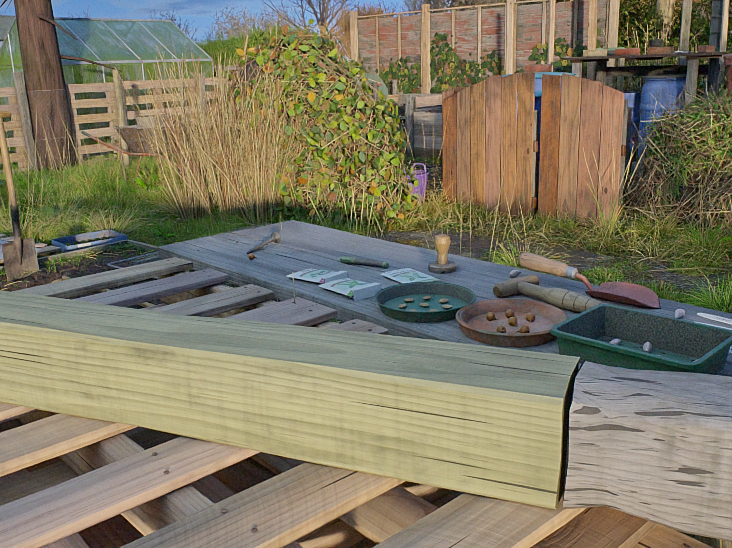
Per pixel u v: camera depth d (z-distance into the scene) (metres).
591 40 8.375
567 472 0.712
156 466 0.843
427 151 9.292
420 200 5.749
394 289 1.522
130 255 4.528
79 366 0.937
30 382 0.980
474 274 1.681
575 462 0.706
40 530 0.733
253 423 0.849
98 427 0.939
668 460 0.673
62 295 1.541
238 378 0.843
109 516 0.773
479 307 1.390
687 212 4.905
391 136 5.356
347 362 0.805
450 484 0.768
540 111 5.674
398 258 1.841
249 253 1.942
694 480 0.666
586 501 0.717
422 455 0.772
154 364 0.888
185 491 0.823
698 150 4.811
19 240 4.038
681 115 4.913
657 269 4.193
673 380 0.736
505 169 5.484
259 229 2.228
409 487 1.107
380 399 0.775
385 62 10.784
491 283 1.608
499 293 1.493
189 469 0.836
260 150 5.265
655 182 4.954
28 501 0.783
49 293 1.529
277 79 5.351
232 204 5.625
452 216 5.610
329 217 5.262
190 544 0.702
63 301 1.061
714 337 1.145
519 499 0.741
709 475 0.660
